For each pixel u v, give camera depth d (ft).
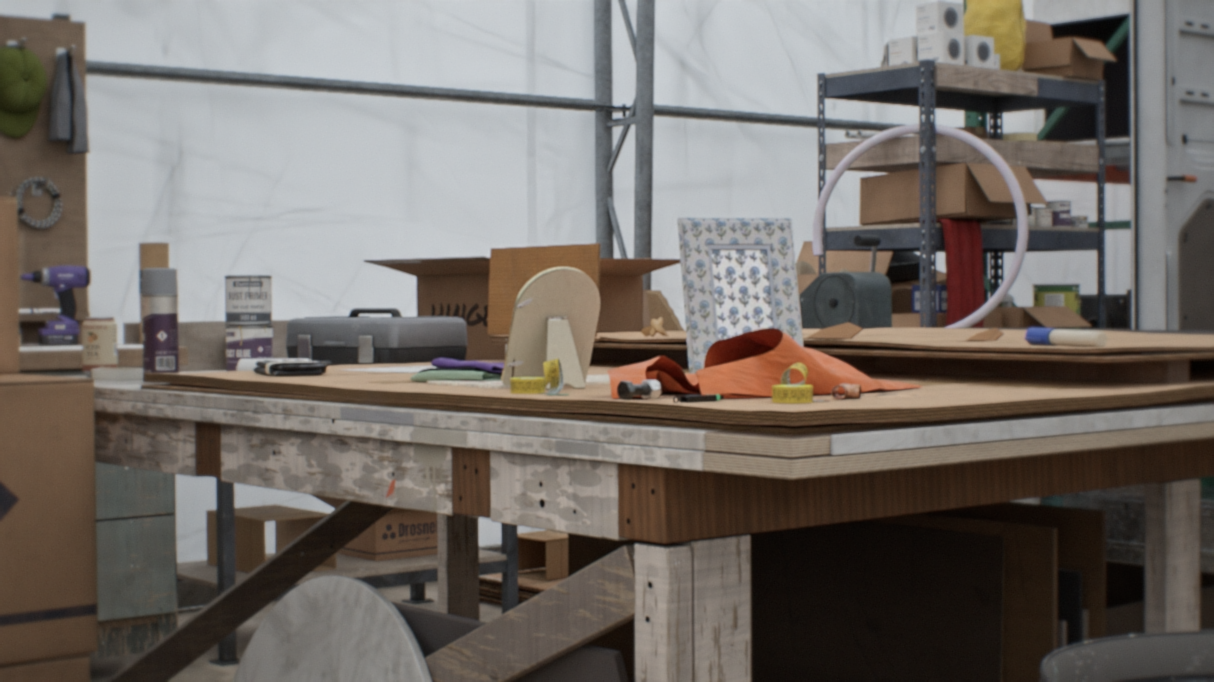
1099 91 21.924
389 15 21.903
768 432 6.501
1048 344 8.380
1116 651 7.171
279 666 9.014
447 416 7.829
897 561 9.992
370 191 21.776
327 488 8.689
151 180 19.986
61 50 17.979
